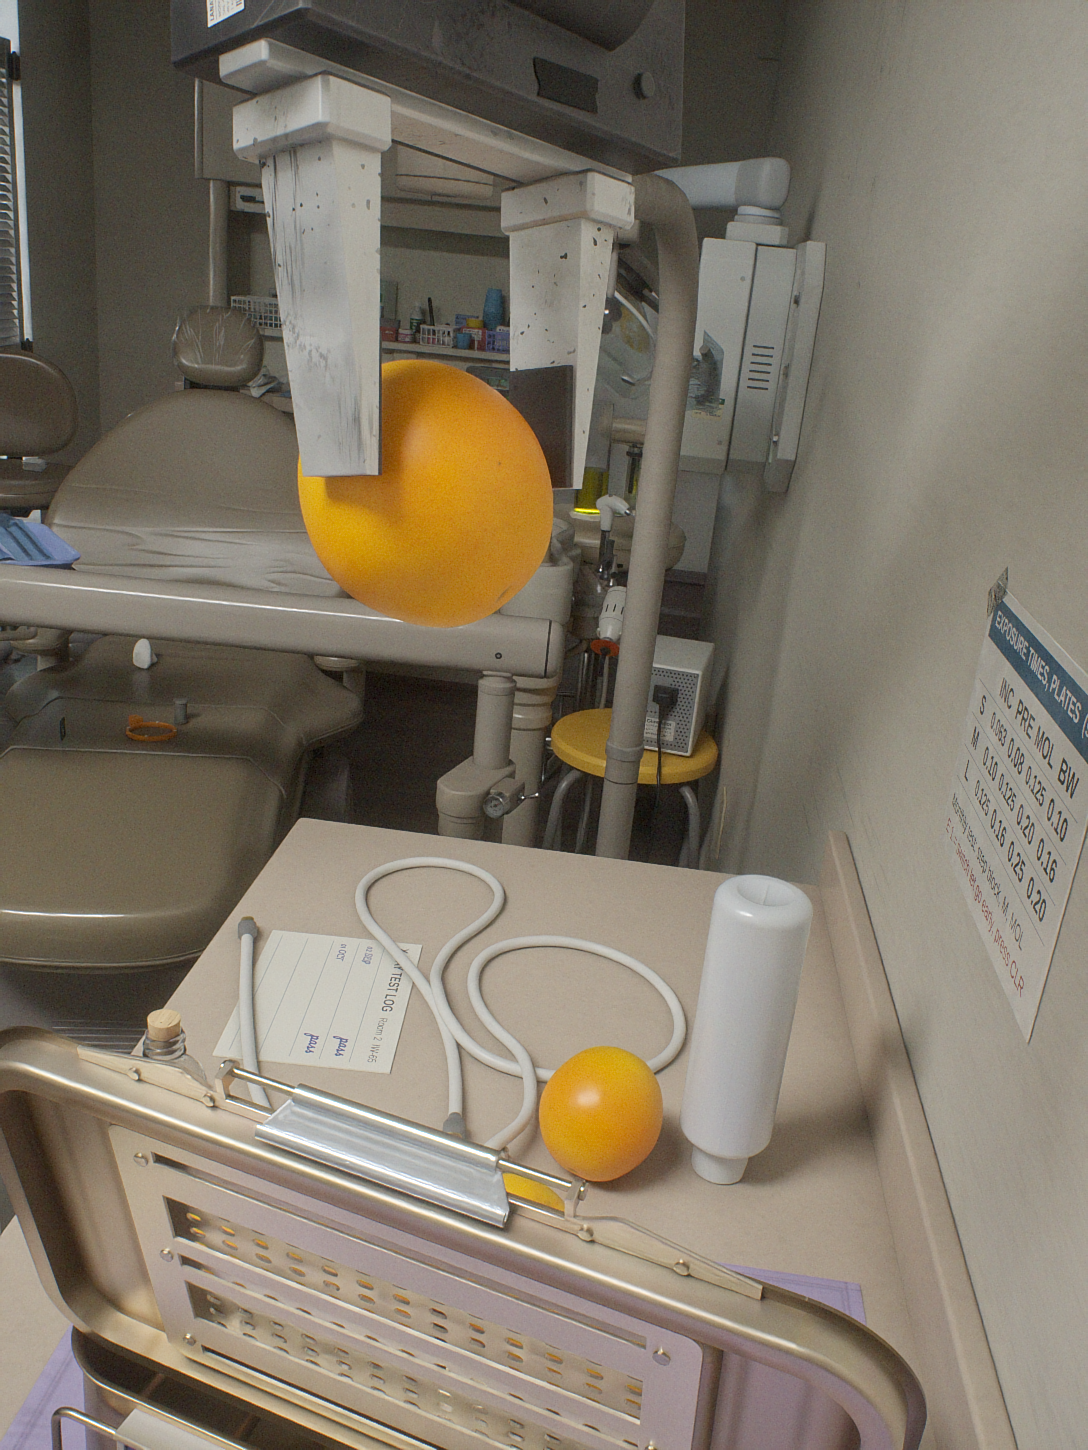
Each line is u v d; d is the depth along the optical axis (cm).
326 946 86.8
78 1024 183.7
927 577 83.9
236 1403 44.1
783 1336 30.8
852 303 139.2
